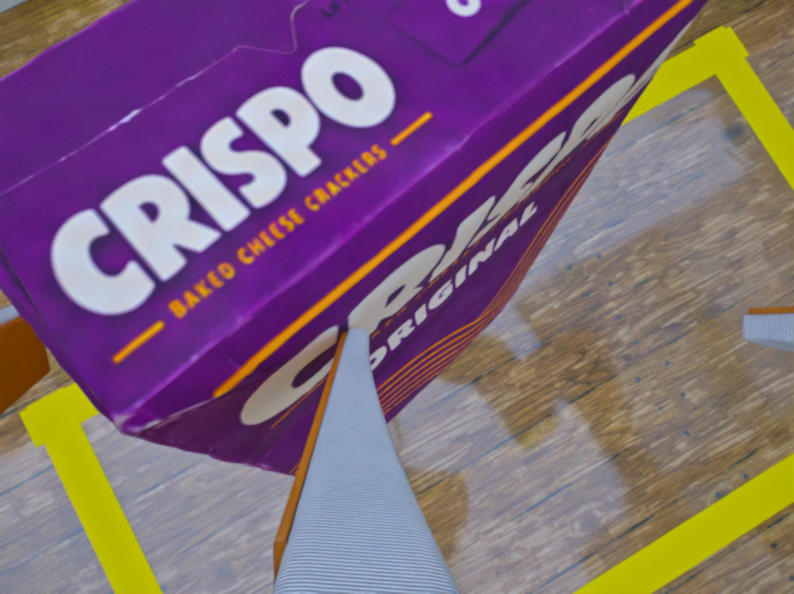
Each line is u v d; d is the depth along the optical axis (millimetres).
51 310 71
